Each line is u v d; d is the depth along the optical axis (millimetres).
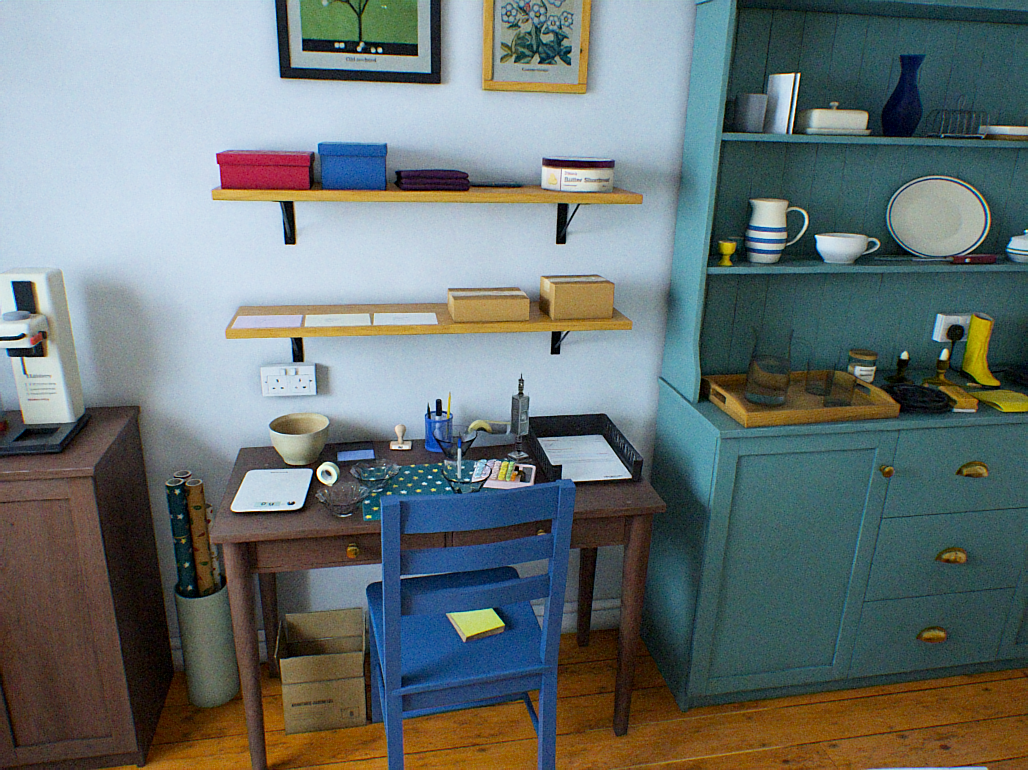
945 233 2341
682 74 2107
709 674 2263
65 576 1832
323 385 2207
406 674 1770
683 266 2182
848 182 2265
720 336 2354
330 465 1982
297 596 2417
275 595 2315
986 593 2355
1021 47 2227
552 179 1947
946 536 2248
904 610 2314
